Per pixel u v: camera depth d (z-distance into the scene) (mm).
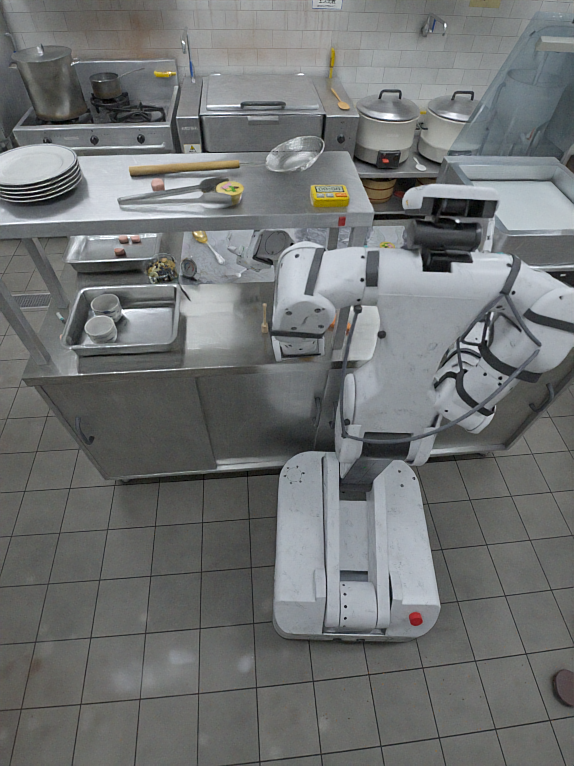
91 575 1603
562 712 1369
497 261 686
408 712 1365
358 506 1447
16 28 2467
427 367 812
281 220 862
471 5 2585
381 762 1283
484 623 1536
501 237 1116
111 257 1477
